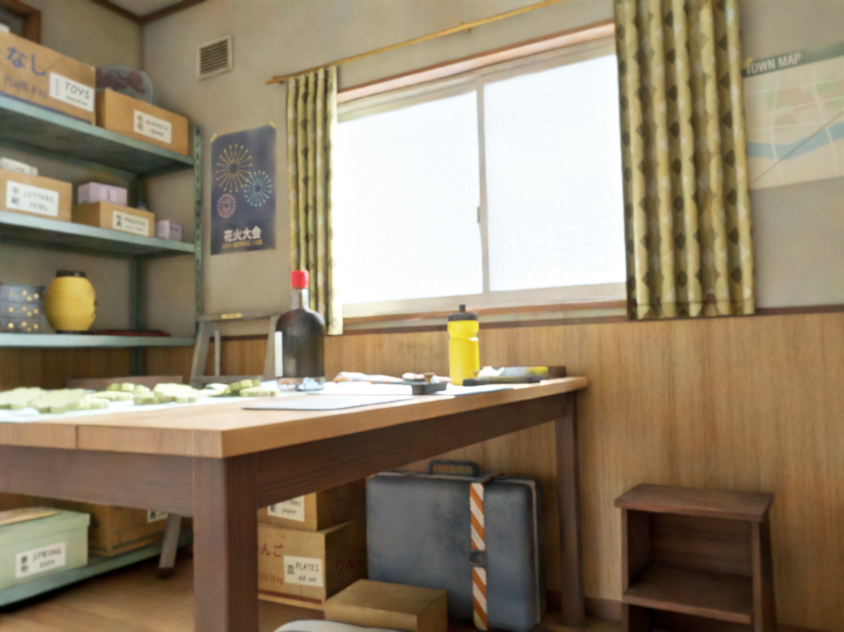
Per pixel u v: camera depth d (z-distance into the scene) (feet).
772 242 6.026
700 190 6.259
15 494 8.258
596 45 7.101
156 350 9.808
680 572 5.831
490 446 7.240
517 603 6.032
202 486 2.578
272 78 8.692
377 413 3.294
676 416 6.348
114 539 8.081
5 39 7.251
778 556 5.898
